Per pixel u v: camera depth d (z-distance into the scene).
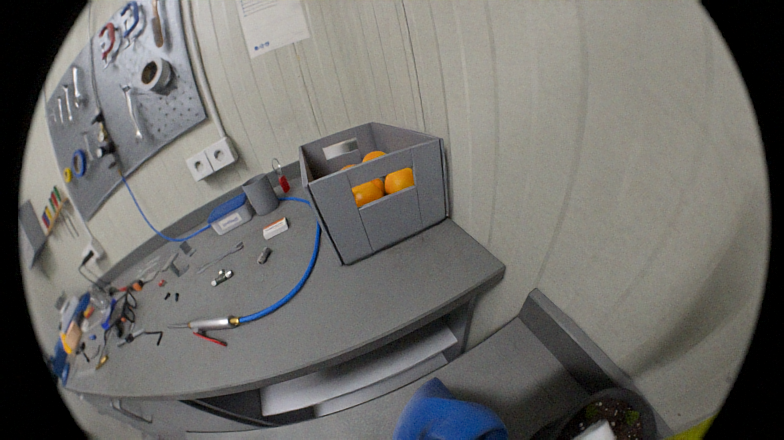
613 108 0.082
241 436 0.148
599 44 0.066
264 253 0.376
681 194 0.052
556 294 0.192
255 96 0.547
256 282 0.330
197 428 0.287
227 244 0.459
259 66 0.501
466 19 0.151
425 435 0.141
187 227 0.611
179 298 0.316
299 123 0.660
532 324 0.221
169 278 0.384
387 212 0.302
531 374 0.183
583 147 0.118
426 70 0.257
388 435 0.163
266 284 0.322
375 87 0.451
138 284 0.350
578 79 0.096
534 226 0.200
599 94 0.087
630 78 0.060
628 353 0.099
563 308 0.185
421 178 0.299
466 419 0.133
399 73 0.325
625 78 0.063
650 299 0.082
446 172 0.313
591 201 0.127
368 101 0.539
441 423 0.143
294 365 0.204
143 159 0.411
